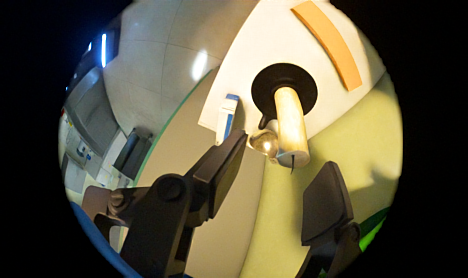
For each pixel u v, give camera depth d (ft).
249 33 0.523
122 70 2.777
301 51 0.521
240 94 0.932
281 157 0.470
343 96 0.626
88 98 2.361
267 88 0.739
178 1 1.021
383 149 0.285
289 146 0.411
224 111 0.818
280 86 0.626
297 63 0.601
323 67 0.540
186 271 0.677
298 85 0.649
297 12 0.262
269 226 1.061
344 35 0.241
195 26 1.749
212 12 1.422
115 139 6.244
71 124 1.459
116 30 1.008
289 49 0.542
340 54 0.350
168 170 1.214
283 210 1.027
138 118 5.228
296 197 0.968
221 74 0.818
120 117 5.627
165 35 1.902
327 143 0.875
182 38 2.024
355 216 0.337
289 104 0.524
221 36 1.953
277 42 0.528
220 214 1.210
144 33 1.703
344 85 0.541
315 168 0.913
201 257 0.858
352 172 0.531
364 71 0.343
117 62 2.407
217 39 2.027
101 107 3.773
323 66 0.534
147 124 5.484
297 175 1.095
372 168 0.359
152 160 1.180
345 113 0.730
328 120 0.865
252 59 0.675
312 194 0.183
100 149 4.676
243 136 0.196
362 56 0.260
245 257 1.016
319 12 0.185
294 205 0.937
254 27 0.480
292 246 0.659
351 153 0.592
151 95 3.781
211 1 1.143
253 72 0.754
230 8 1.307
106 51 1.352
